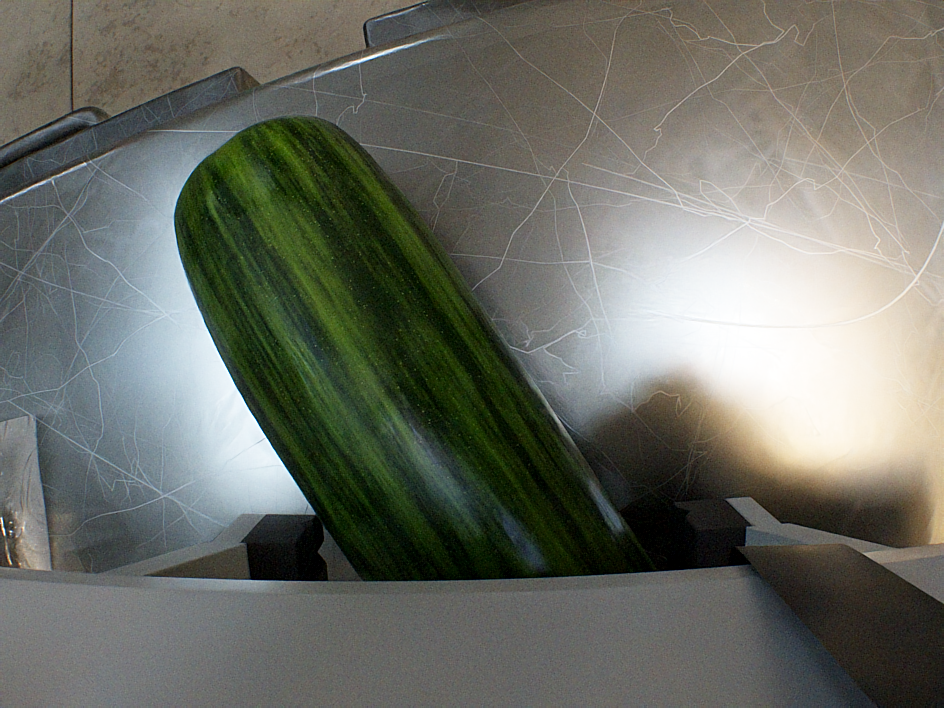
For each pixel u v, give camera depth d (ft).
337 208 0.352
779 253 0.429
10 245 0.571
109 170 0.549
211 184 0.363
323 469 0.335
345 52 3.029
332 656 0.182
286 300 0.336
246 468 0.503
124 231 0.541
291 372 0.335
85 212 0.552
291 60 3.089
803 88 0.430
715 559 0.336
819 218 0.424
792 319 0.425
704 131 0.444
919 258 0.407
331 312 0.333
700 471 0.433
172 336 0.524
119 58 3.334
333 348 0.329
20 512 0.552
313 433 0.333
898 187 0.412
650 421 0.442
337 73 0.506
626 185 0.454
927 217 0.407
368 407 0.323
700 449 0.434
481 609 0.206
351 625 0.199
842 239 0.420
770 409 0.425
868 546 0.282
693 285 0.440
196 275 0.370
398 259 0.351
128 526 0.524
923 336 0.404
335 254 0.342
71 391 0.544
